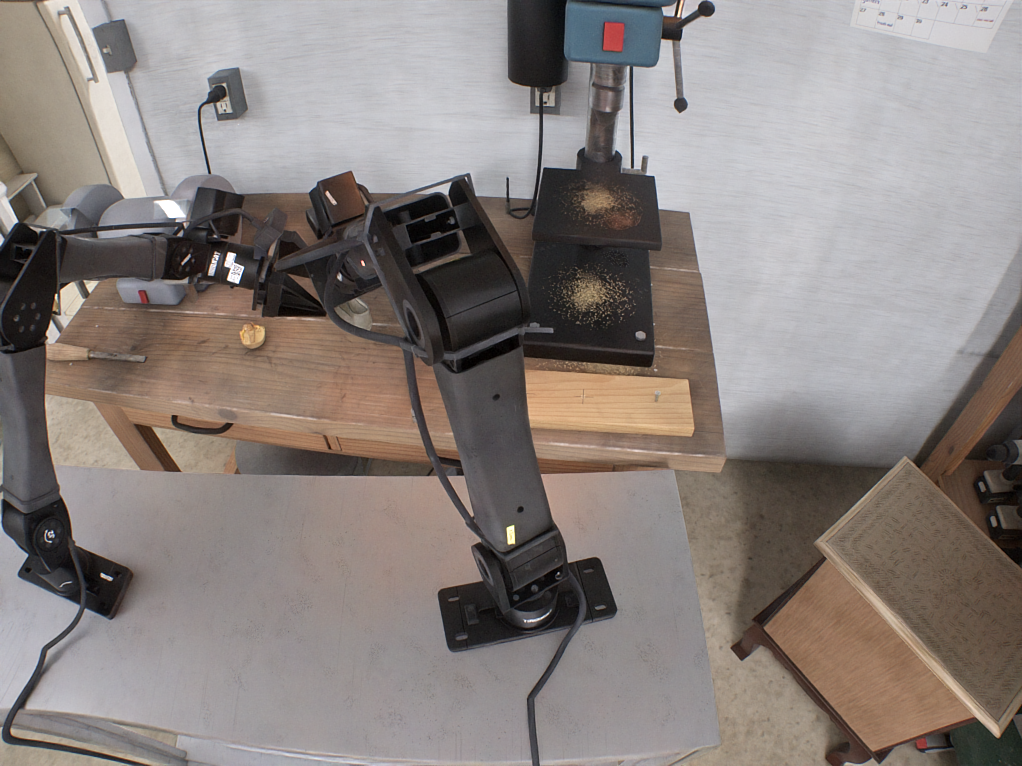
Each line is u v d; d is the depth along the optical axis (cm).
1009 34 81.8
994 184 102.5
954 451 144.2
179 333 96.5
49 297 51.7
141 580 65.8
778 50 93.7
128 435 110.5
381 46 102.5
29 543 54.6
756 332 143.5
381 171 123.2
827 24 88.0
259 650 61.3
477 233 45.4
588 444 81.4
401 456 100.1
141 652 59.4
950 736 110.5
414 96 110.0
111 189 97.9
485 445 49.2
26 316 49.3
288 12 97.5
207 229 76.3
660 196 120.3
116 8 95.6
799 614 108.3
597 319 92.6
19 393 50.7
